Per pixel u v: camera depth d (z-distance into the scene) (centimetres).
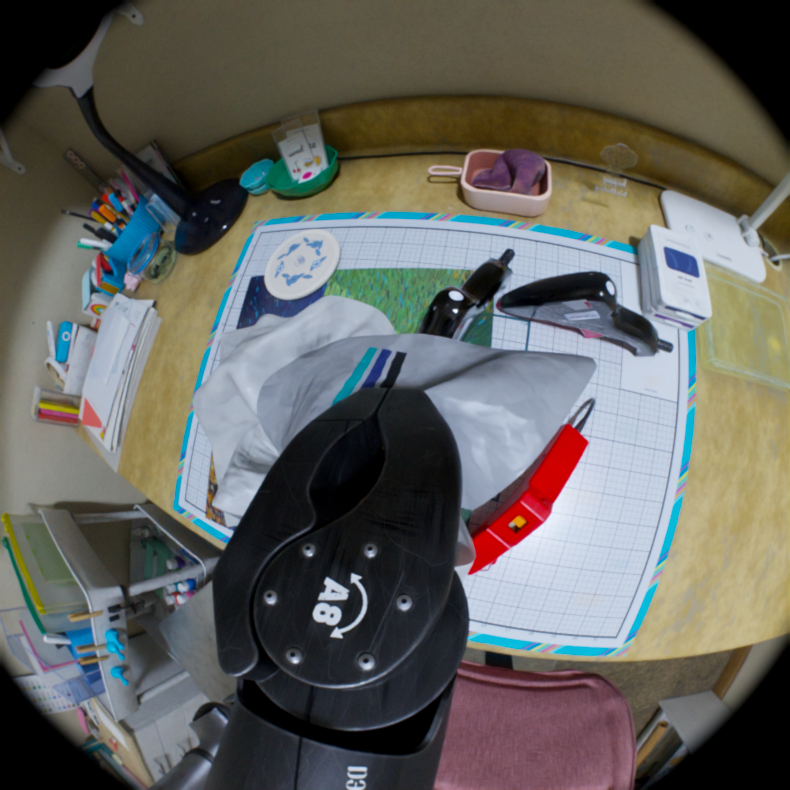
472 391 14.7
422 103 29.2
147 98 26.4
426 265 32.8
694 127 16.3
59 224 39.4
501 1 13.0
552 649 22.0
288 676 5.5
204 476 36.0
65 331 44.4
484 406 14.4
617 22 9.8
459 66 23.4
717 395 22.0
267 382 29.6
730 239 21.7
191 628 38.9
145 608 70.8
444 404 14.7
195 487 36.2
